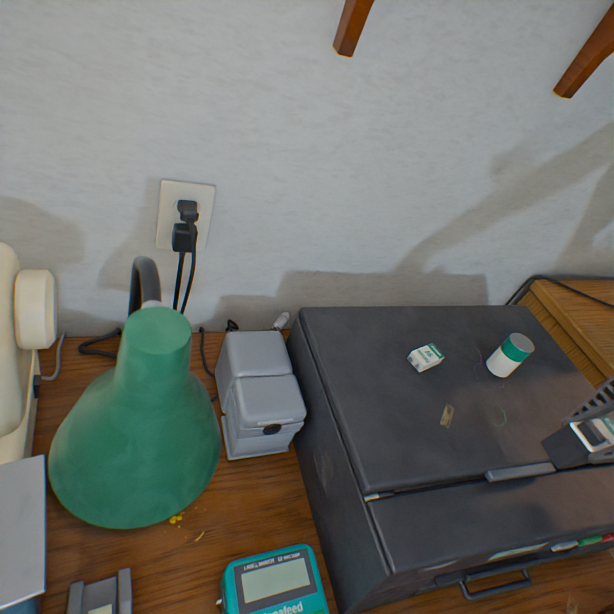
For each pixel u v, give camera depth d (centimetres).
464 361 70.3
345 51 55.0
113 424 35.0
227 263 76.1
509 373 69.5
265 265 78.9
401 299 97.2
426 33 58.6
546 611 67.1
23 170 57.1
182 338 32.2
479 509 56.4
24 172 57.3
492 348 74.3
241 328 89.4
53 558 54.6
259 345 68.6
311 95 59.7
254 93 57.5
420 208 79.5
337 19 54.5
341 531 57.2
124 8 48.5
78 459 36.2
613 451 43.7
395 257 86.9
